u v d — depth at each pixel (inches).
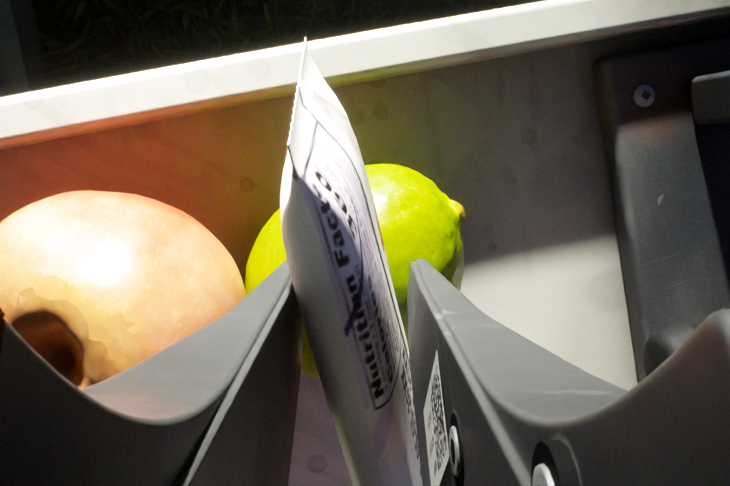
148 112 9.56
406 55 9.89
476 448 3.11
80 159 10.32
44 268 7.73
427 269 5.21
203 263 8.37
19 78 43.33
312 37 48.88
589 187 11.30
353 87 10.70
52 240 7.91
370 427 4.99
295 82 9.74
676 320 11.19
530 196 11.19
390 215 8.65
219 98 9.65
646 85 10.71
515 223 11.21
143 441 2.02
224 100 9.67
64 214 8.21
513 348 3.60
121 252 7.88
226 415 2.91
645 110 10.79
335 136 4.83
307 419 11.10
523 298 11.34
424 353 4.70
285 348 4.60
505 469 2.59
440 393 3.99
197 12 48.51
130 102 9.50
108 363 7.57
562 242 11.33
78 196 8.64
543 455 2.08
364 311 4.61
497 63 10.93
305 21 50.74
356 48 9.79
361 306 4.58
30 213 8.35
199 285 8.18
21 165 10.23
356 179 4.84
